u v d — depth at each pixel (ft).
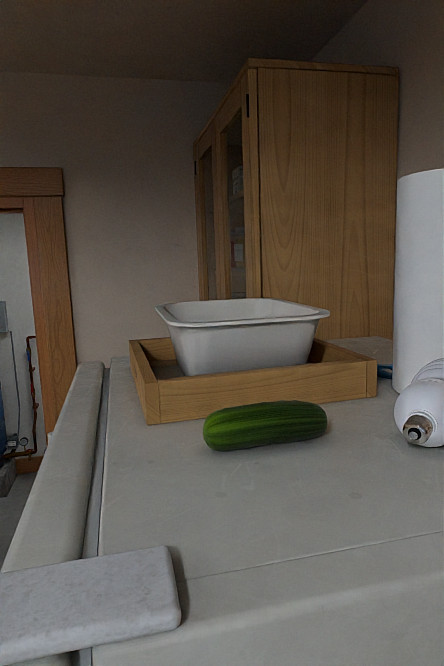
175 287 5.307
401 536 0.990
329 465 1.333
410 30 3.077
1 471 12.092
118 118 4.899
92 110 4.830
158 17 3.675
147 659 0.748
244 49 4.295
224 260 3.990
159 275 5.245
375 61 3.498
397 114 3.235
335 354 2.169
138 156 5.002
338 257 3.295
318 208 3.206
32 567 0.874
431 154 2.960
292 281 3.243
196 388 1.732
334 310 3.350
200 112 5.081
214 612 0.795
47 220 4.839
